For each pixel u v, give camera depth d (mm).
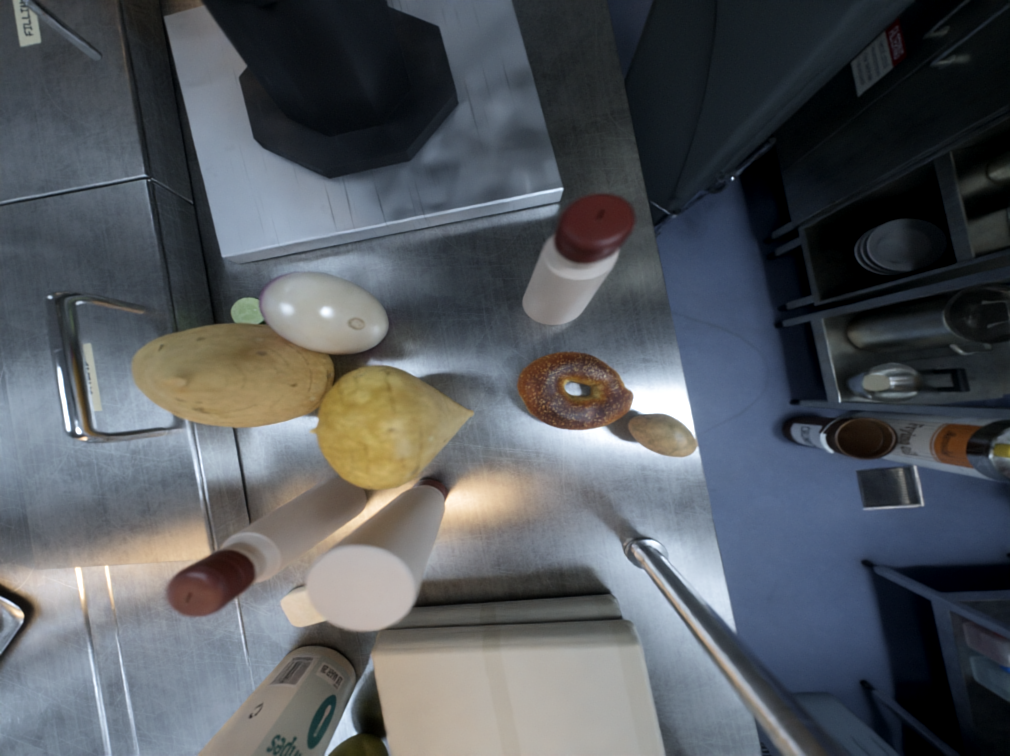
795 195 867
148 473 208
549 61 218
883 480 1006
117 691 248
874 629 1007
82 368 172
